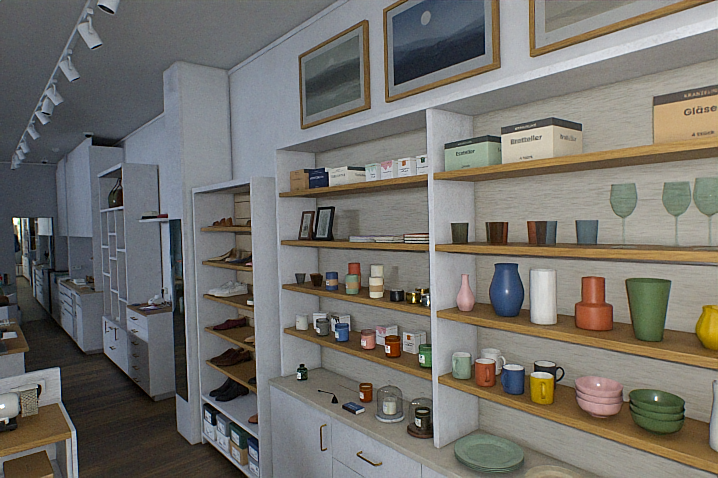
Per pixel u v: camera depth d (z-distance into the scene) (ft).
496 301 5.903
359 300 7.682
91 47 9.307
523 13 6.248
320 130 9.985
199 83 12.825
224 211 13.137
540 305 5.404
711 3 4.671
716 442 4.198
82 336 21.952
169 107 13.044
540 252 5.179
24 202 29.990
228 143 13.373
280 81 11.182
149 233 18.615
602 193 5.518
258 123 12.122
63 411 7.646
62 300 26.760
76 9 9.427
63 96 15.547
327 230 8.854
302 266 9.944
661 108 4.302
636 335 4.667
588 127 5.613
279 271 9.618
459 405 6.742
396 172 7.424
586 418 4.971
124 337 18.394
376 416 7.462
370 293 7.688
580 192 5.718
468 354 6.454
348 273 8.644
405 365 6.960
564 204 5.879
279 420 9.298
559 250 5.009
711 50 4.377
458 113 6.687
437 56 7.327
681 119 4.192
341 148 9.379
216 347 13.012
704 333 4.235
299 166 9.880
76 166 24.748
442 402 6.500
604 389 5.198
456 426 6.701
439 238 6.438
